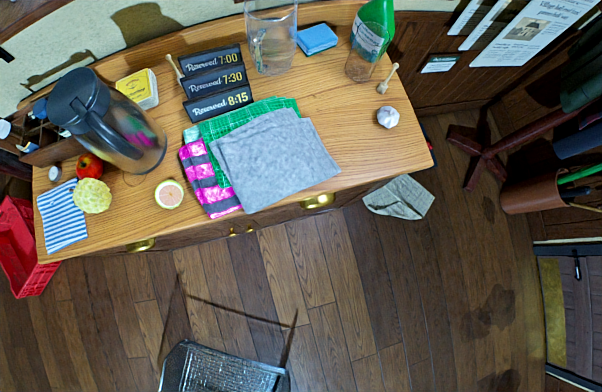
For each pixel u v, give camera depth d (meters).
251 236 1.424
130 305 1.355
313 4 0.538
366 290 1.378
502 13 0.477
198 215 0.538
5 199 1.238
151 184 0.548
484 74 1.078
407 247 1.415
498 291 1.364
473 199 1.460
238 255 1.408
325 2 0.539
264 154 0.500
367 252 1.411
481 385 1.260
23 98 0.513
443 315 1.348
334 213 1.445
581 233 1.004
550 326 1.250
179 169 0.554
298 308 1.364
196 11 0.500
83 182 0.474
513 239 1.417
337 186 0.548
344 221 1.438
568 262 1.111
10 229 1.395
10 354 1.257
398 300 1.368
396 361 1.309
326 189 0.547
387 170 0.555
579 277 1.016
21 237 1.392
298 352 1.324
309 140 0.543
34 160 0.502
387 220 1.439
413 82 1.082
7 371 1.229
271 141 0.504
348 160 0.557
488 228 1.430
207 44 0.582
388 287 1.380
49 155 0.508
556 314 1.203
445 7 0.604
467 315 1.344
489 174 1.487
